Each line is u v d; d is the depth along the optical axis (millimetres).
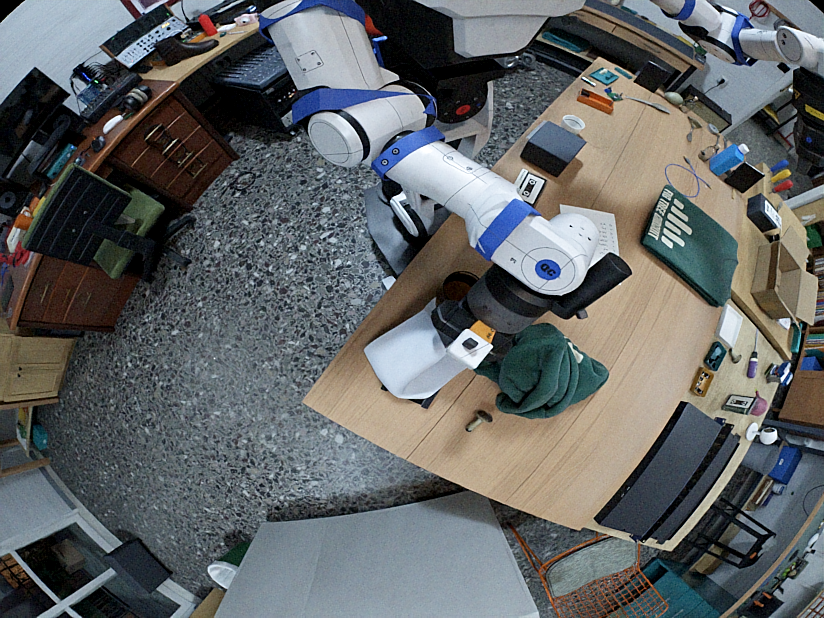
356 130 248
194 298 1423
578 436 608
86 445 1345
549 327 549
